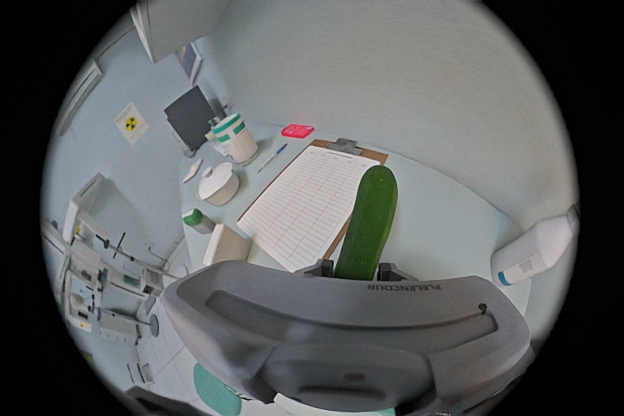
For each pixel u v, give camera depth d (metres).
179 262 1.497
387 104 0.251
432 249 0.188
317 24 0.161
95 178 0.383
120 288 0.808
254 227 0.305
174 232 1.605
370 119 0.315
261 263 0.259
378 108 0.275
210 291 0.063
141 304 1.234
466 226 0.181
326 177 0.328
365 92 0.263
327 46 0.208
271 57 0.311
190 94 0.604
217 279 0.075
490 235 0.148
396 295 0.061
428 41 0.084
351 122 0.365
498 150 0.113
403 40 0.112
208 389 0.301
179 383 0.488
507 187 0.124
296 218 0.289
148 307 1.158
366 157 0.334
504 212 0.151
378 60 0.179
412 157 0.306
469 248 0.160
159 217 1.356
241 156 0.437
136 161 0.876
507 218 0.138
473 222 0.177
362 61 0.201
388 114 0.269
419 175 0.270
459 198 0.212
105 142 0.437
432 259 0.180
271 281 0.080
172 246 1.630
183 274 1.328
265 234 0.287
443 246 0.183
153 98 0.704
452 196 0.220
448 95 0.138
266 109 0.582
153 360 0.616
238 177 0.442
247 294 0.066
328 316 0.054
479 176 0.181
